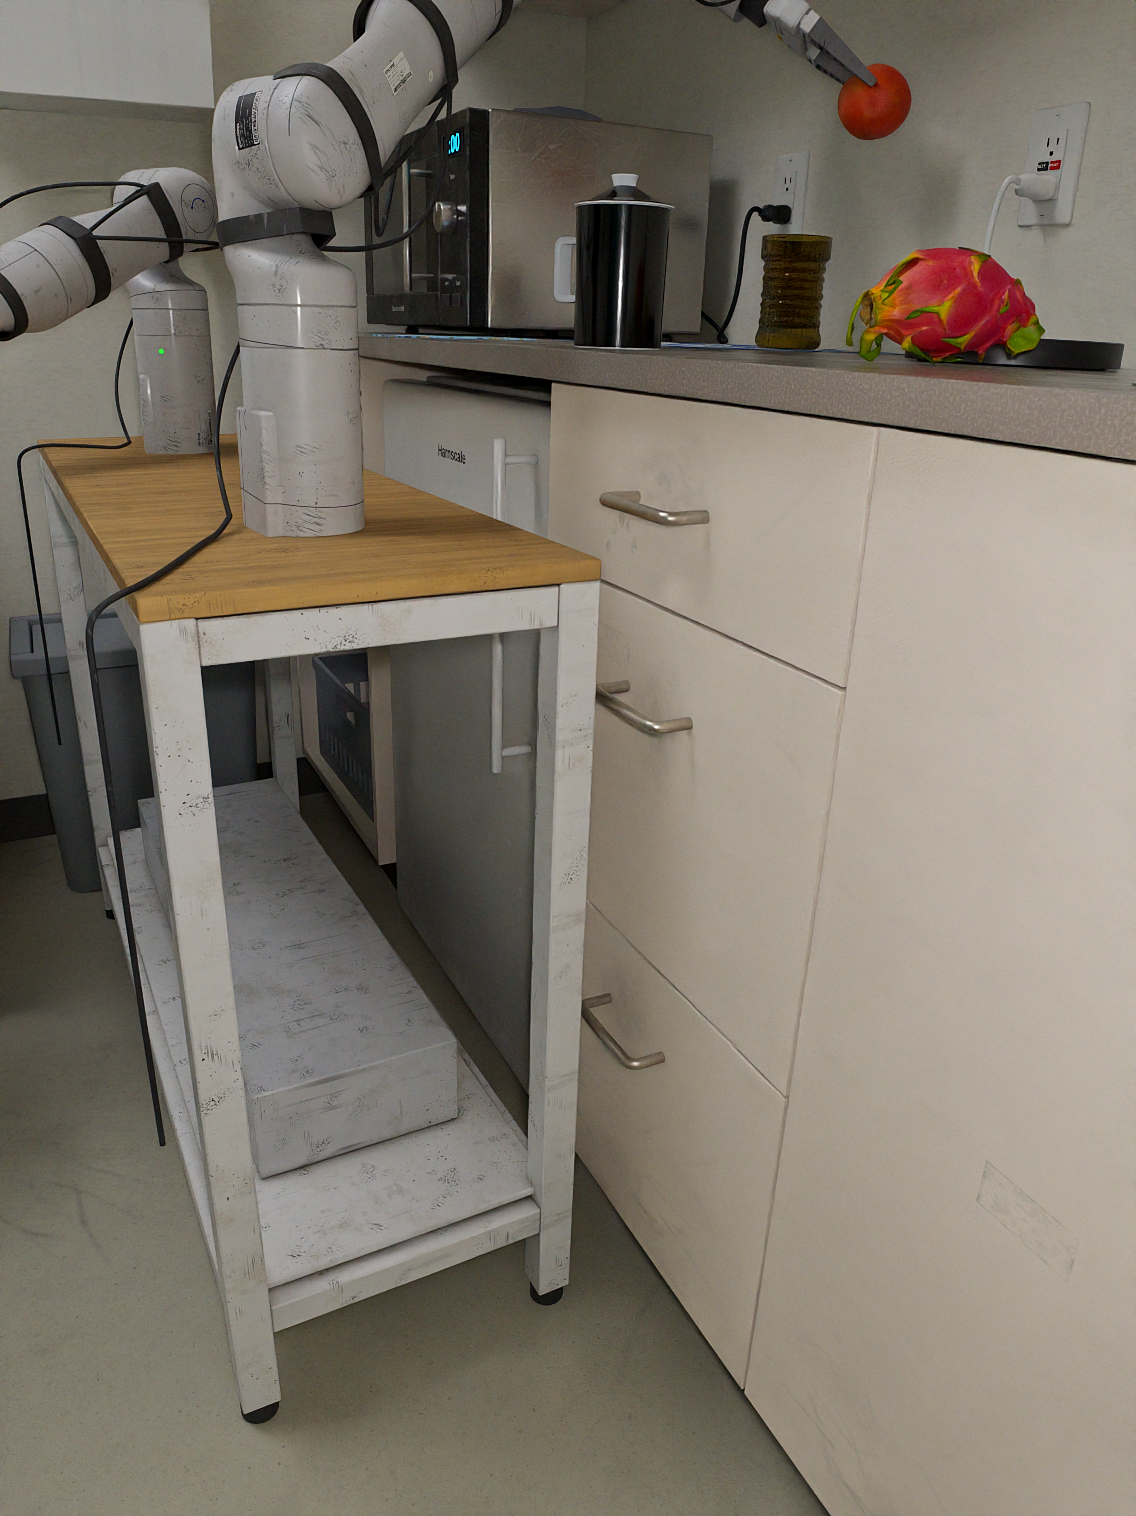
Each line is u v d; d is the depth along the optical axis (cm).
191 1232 113.9
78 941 166.6
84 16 147.3
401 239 89.7
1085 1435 54.4
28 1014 148.6
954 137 122.1
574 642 80.6
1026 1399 58.0
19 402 173.4
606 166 147.7
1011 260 117.8
